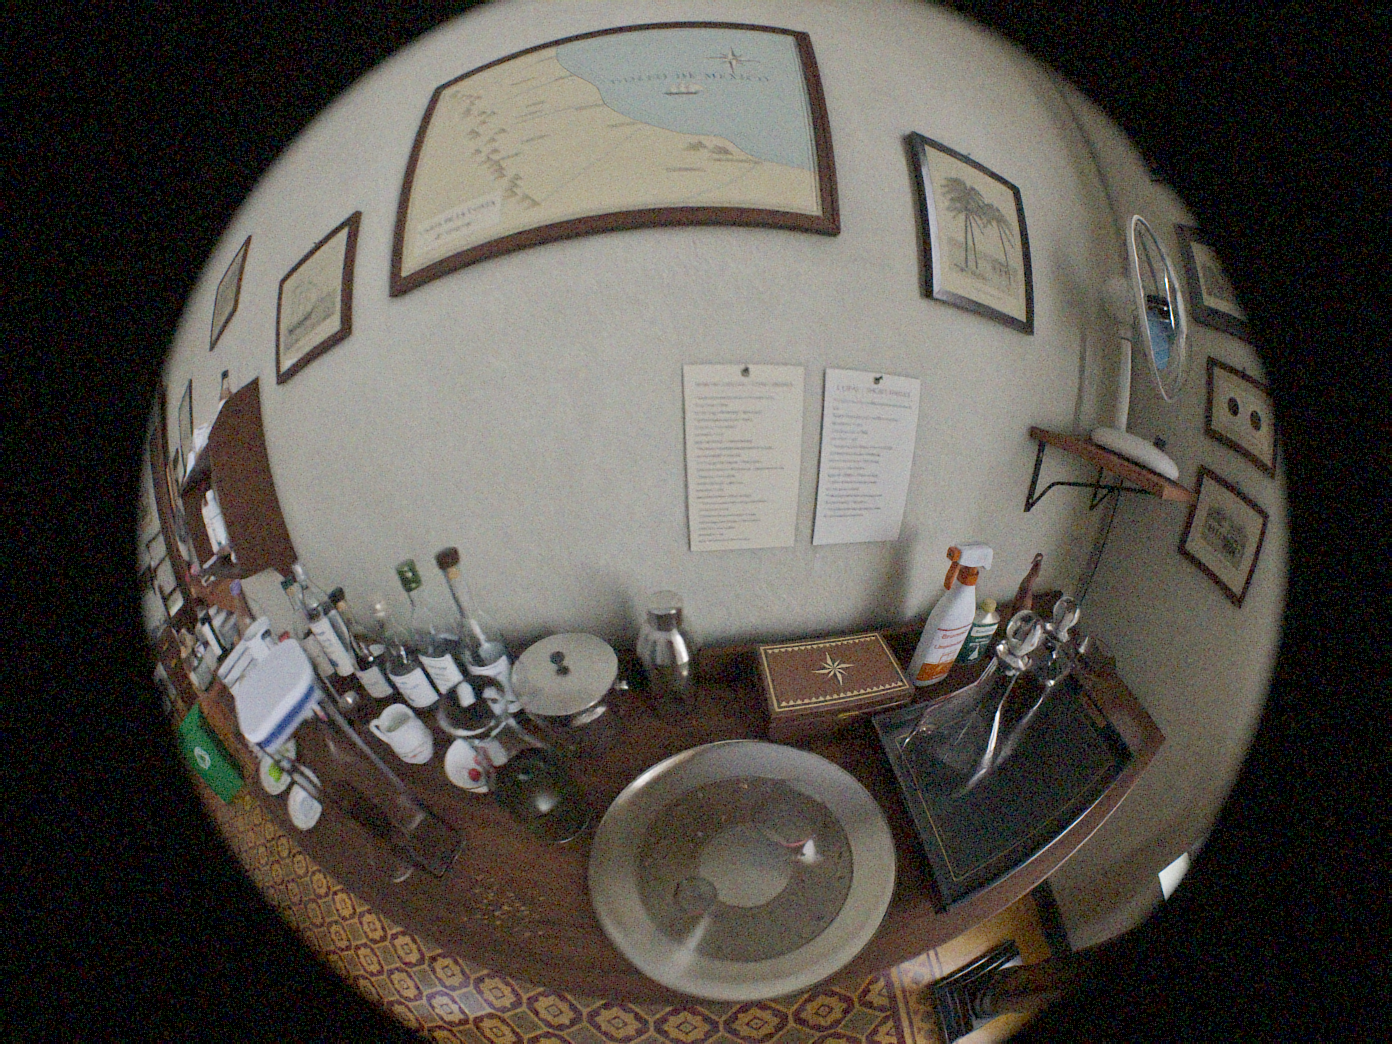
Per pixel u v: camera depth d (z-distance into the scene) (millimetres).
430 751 370
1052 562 604
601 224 292
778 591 557
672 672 420
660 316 370
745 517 491
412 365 348
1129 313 217
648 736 473
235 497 230
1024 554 580
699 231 323
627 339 380
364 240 222
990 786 301
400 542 465
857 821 331
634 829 336
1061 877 337
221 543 275
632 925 220
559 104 185
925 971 333
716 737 473
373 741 354
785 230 326
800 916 228
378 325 305
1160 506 358
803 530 512
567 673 408
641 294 356
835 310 376
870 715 444
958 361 406
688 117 226
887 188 287
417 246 256
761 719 486
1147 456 255
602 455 441
